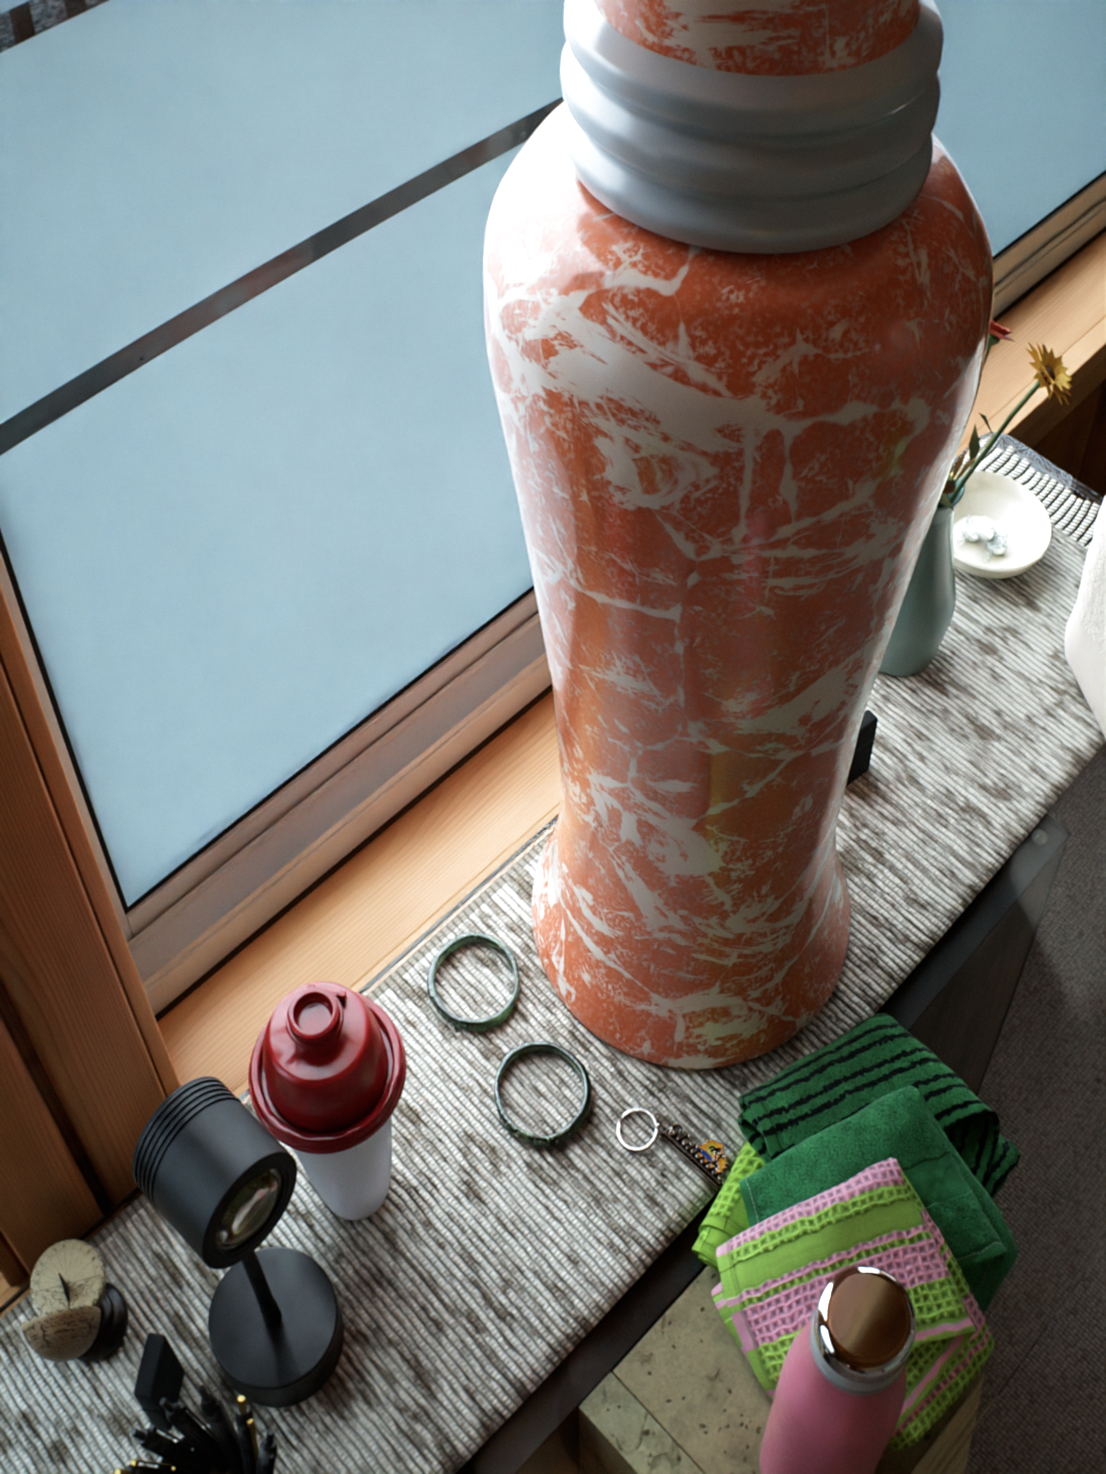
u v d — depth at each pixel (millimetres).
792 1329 904
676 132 632
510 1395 920
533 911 1125
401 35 915
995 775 1218
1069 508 1417
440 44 942
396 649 1230
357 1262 973
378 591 1176
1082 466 1883
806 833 947
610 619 793
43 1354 838
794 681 806
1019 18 1413
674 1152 1021
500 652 1326
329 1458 894
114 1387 918
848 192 649
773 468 680
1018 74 1468
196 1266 970
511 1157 1020
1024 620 1324
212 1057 1119
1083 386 1701
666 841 925
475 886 1214
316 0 853
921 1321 897
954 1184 938
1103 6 1537
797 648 784
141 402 908
